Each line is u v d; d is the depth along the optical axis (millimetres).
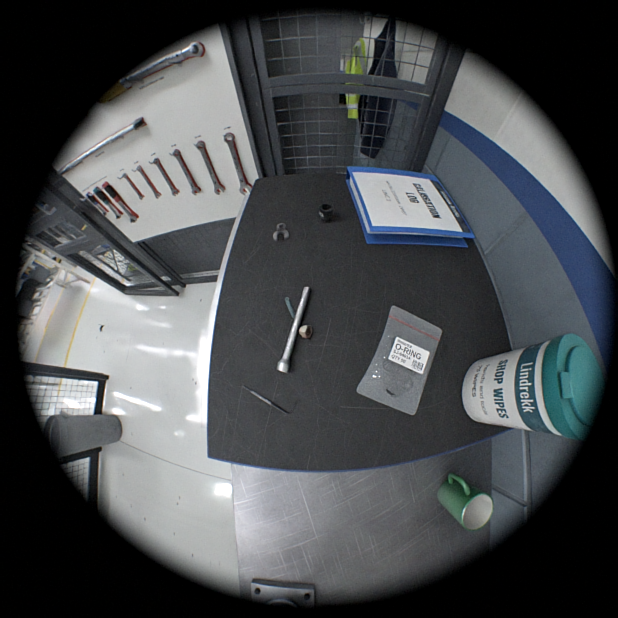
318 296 349
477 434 233
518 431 231
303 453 248
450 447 232
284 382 294
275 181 504
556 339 125
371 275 363
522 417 137
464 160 364
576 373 95
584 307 139
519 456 210
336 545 229
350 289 353
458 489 224
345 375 296
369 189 405
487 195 323
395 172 441
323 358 308
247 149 525
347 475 303
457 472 277
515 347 285
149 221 751
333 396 284
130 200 597
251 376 298
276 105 479
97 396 1027
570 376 95
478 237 391
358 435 257
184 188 629
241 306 347
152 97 274
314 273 368
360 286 355
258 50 247
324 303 344
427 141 479
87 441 676
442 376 284
